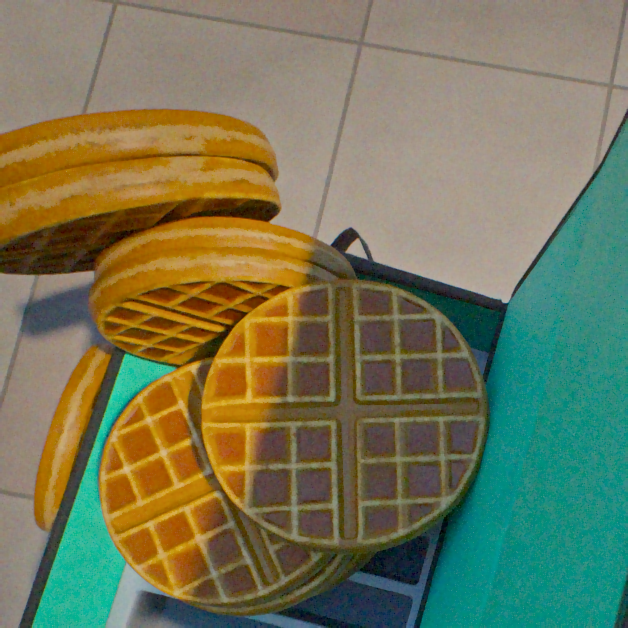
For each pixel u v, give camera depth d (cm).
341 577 41.1
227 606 33.9
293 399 30.9
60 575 38.9
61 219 24.6
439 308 41.8
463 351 31.9
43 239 26.6
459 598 27.7
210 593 33.5
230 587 33.7
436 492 31.0
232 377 31.0
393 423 31.2
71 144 23.7
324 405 31.3
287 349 31.3
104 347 42.8
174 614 48.5
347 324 32.0
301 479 30.6
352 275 37.6
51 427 38.1
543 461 19.5
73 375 39.4
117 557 44.1
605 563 11.0
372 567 48.9
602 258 19.1
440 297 40.2
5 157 23.6
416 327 32.1
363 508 30.4
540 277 30.6
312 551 33.8
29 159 23.7
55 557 38.0
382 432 31.2
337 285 31.9
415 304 32.1
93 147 24.0
